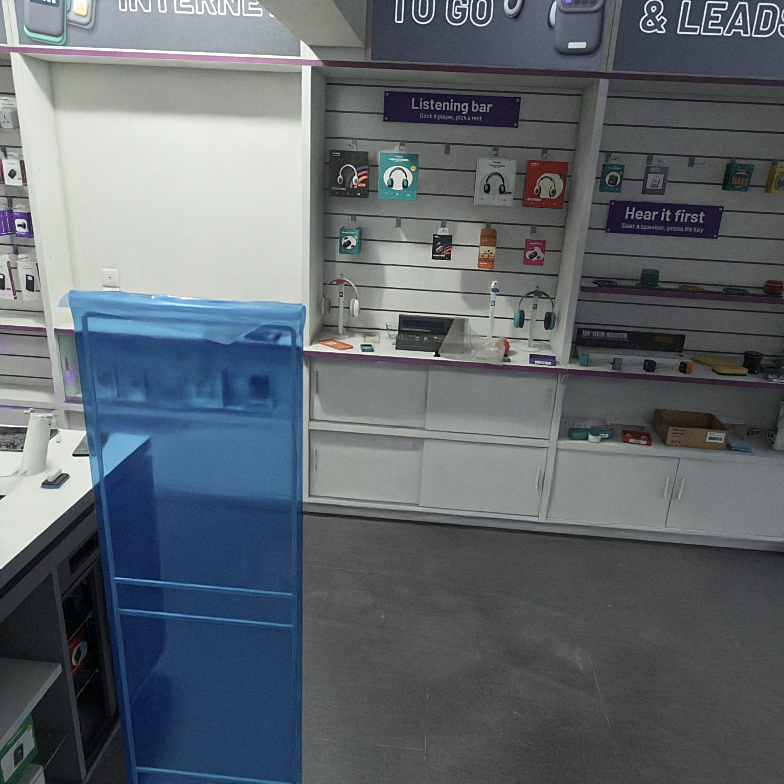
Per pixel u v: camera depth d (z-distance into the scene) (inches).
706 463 120.44
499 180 113.51
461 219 122.38
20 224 118.60
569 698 88.92
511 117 115.50
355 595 107.84
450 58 101.87
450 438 122.63
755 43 97.93
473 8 99.38
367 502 128.63
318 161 115.19
